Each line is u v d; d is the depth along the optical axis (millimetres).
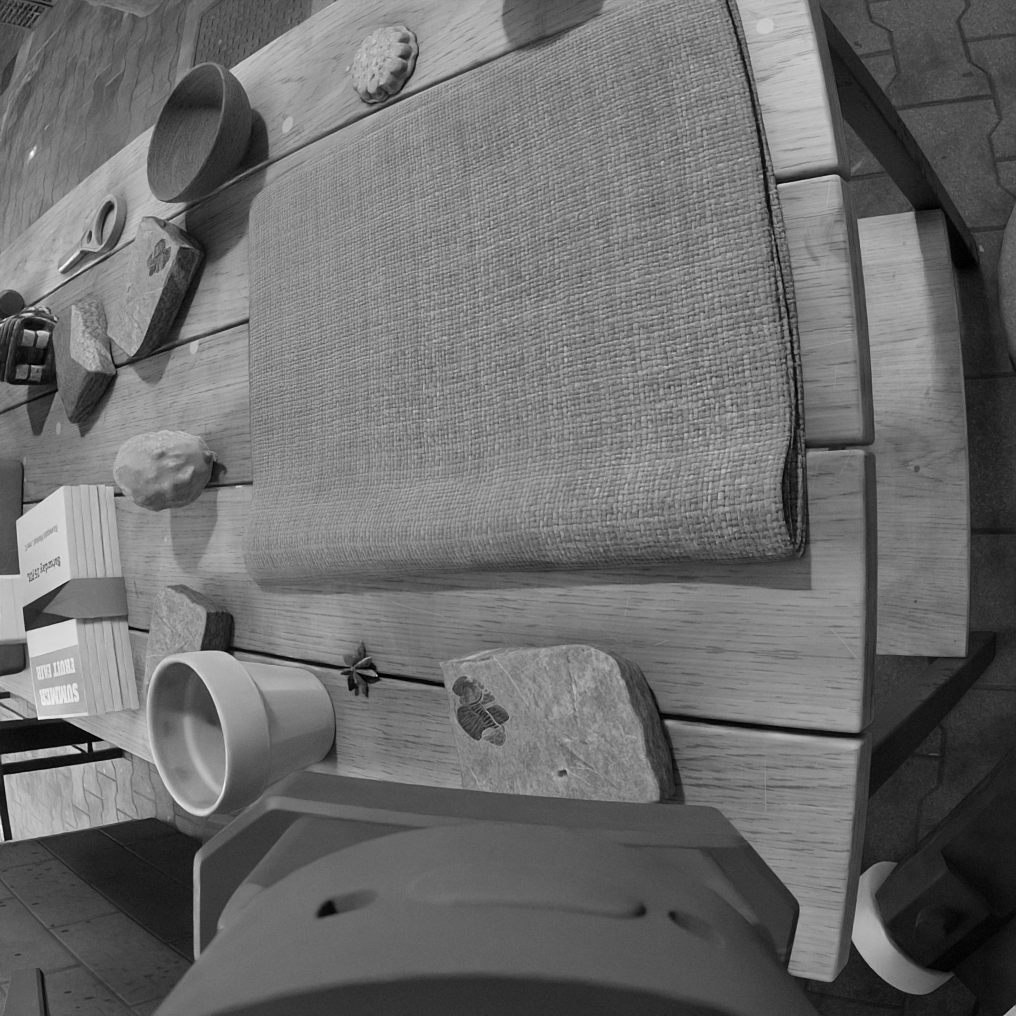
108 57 2792
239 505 628
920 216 817
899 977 853
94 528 746
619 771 384
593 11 424
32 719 1736
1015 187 940
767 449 353
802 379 358
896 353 844
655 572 406
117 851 2061
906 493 840
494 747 432
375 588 530
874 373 861
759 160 359
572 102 426
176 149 654
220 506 645
